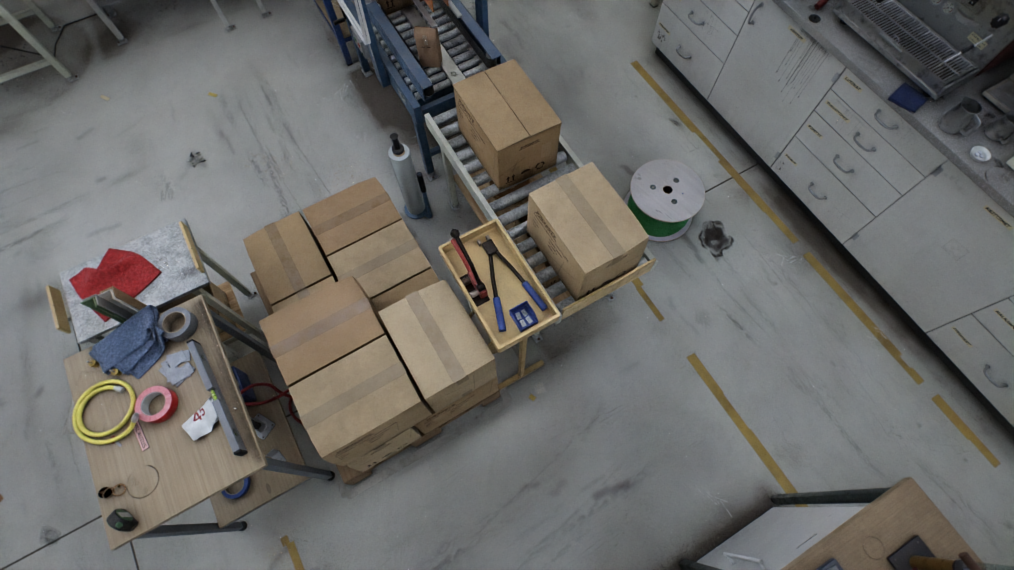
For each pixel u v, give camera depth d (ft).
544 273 7.058
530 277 6.500
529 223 7.024
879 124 7.449
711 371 8.582
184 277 6.667
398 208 9.820
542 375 8.560
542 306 6.326
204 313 6.189
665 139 10.442
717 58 9.557
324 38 11.546
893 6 7.249
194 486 5.437
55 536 7.631
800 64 8.112
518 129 6.827
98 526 7.683
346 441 5.888
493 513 7.744
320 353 6.292
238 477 5.471
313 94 10.915
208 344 6.042
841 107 7.844
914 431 8.200
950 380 8.517
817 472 7.963
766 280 9.225
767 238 9.556
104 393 5.820
